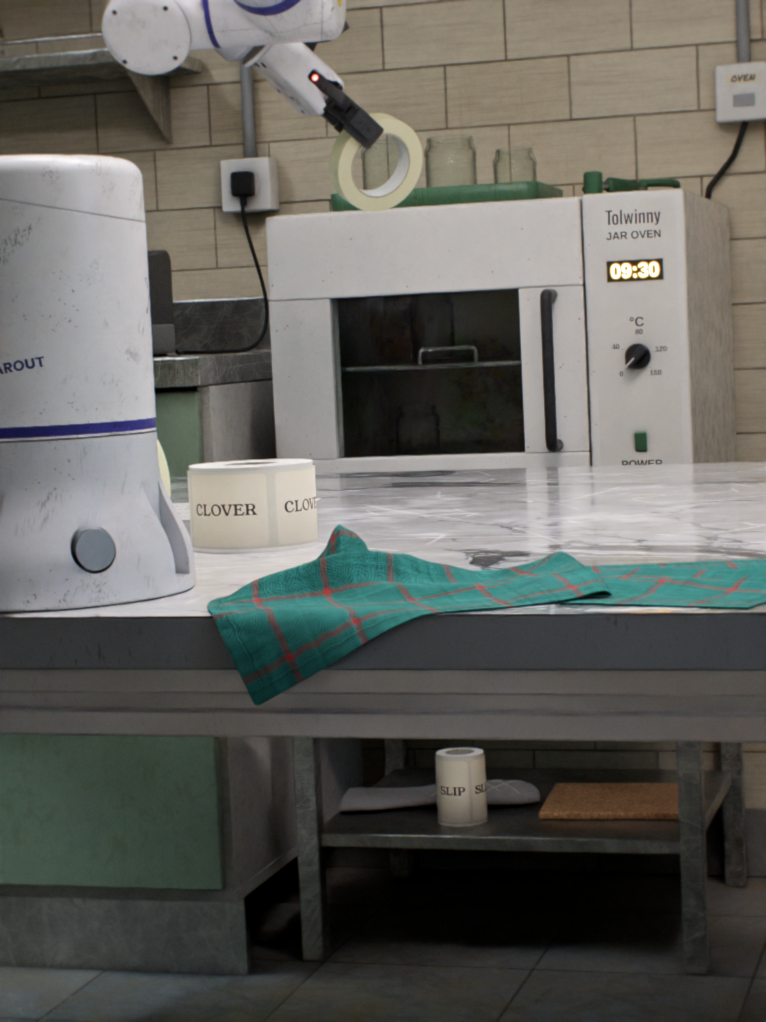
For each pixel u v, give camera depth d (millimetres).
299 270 2971
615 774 3360
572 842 2951
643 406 2857
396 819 3115
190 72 3514
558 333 2880
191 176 3560
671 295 2835
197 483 1679
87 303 1362
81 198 1358
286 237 2972
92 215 1363
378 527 1837
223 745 2944
